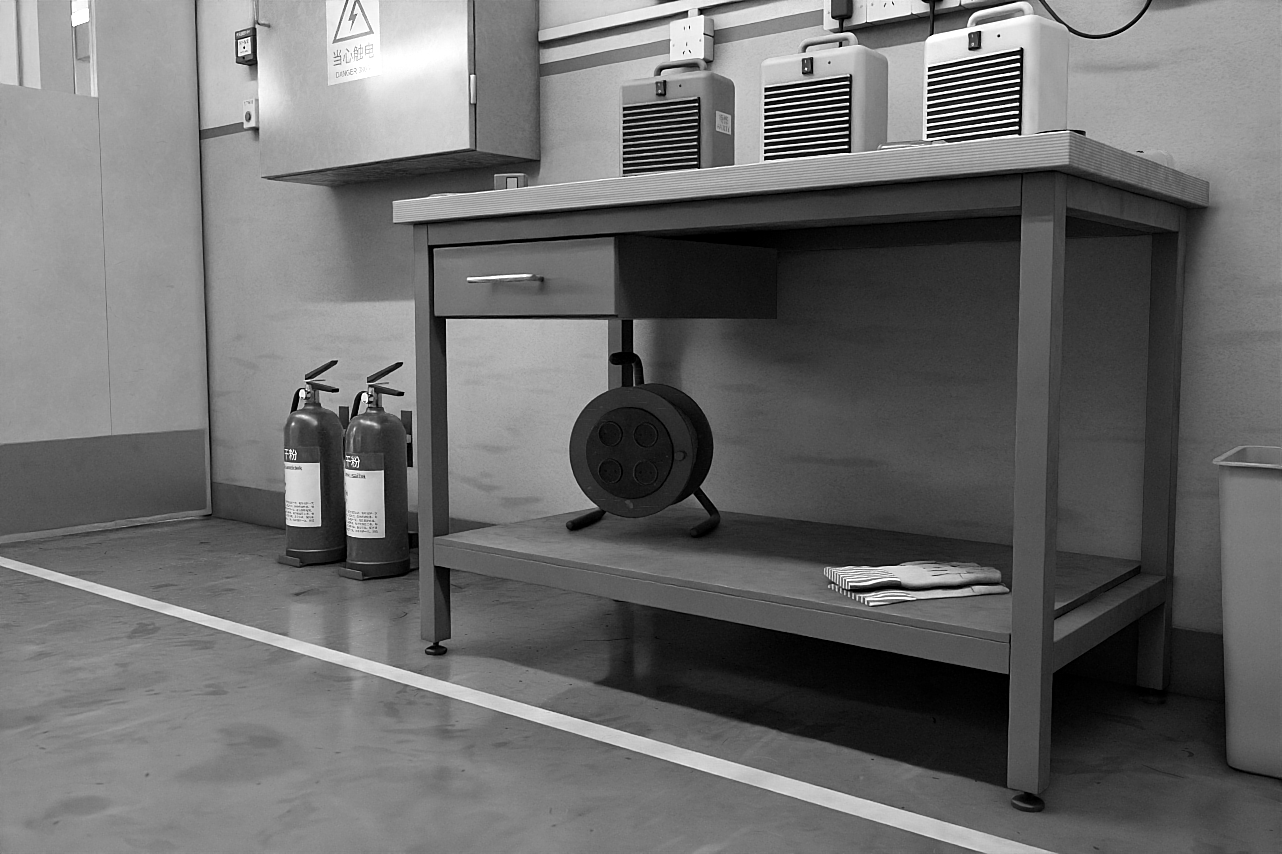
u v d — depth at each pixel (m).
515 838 1.378
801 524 2.243
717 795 1.503
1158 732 1.732
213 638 2.261
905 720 1.786
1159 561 1.839
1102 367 1.957
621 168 2.215
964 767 1.596
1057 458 1.429
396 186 3.052
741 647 2.192
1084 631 1.541
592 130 2.621
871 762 1.615
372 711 1.832
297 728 1.755
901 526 2.208
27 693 1.924
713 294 2.021
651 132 2.168
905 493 2.198
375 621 2.389
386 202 3.082
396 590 2.669
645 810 1.456
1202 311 1.854
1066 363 1.994
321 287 3.282
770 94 2.011
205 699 1.892
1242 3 1.789
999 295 2.059
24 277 3.224
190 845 1.360
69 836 1.385
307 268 3.317
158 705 1.862
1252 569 1.537
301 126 2.928
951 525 2.145
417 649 2.182
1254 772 1.567
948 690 1.933
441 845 1.359
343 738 1.712
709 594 1.733
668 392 2.227
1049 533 1.421
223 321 3.603
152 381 3.526
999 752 1.652
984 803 1.476
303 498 2.929
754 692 1.924
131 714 1.819
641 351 2.575
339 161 2.843
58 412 3.315
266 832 1.395
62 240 3.299
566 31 2.628
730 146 2.186
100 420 3.410
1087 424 1.978
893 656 2.131
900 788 1.524
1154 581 1.796
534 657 2.128
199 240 3.621
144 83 3.459
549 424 2.765
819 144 1.964
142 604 2.535
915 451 2.180
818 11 2.245
